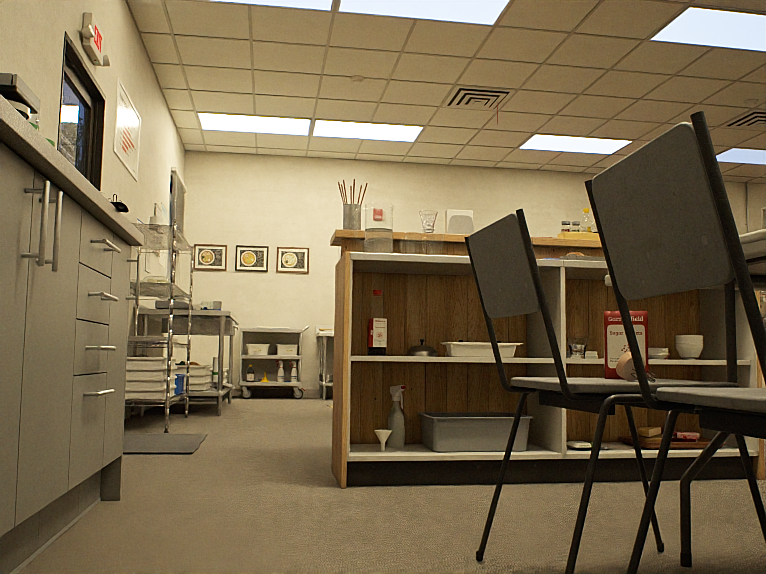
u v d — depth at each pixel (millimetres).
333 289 9104
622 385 1442
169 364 4674
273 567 1704
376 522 2190
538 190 9659
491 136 8255
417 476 2847
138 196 5914
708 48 5825
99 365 2103
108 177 4807
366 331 3219
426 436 3045
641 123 7715
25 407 1460
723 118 7504
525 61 6155
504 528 2131
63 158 1539
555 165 9420
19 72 3057
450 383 3258
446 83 6674
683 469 3027
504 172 9605
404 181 9375
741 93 6791
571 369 3355
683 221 954
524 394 1821
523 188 9627
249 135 8333
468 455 2846
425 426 3052
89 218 1939
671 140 935
